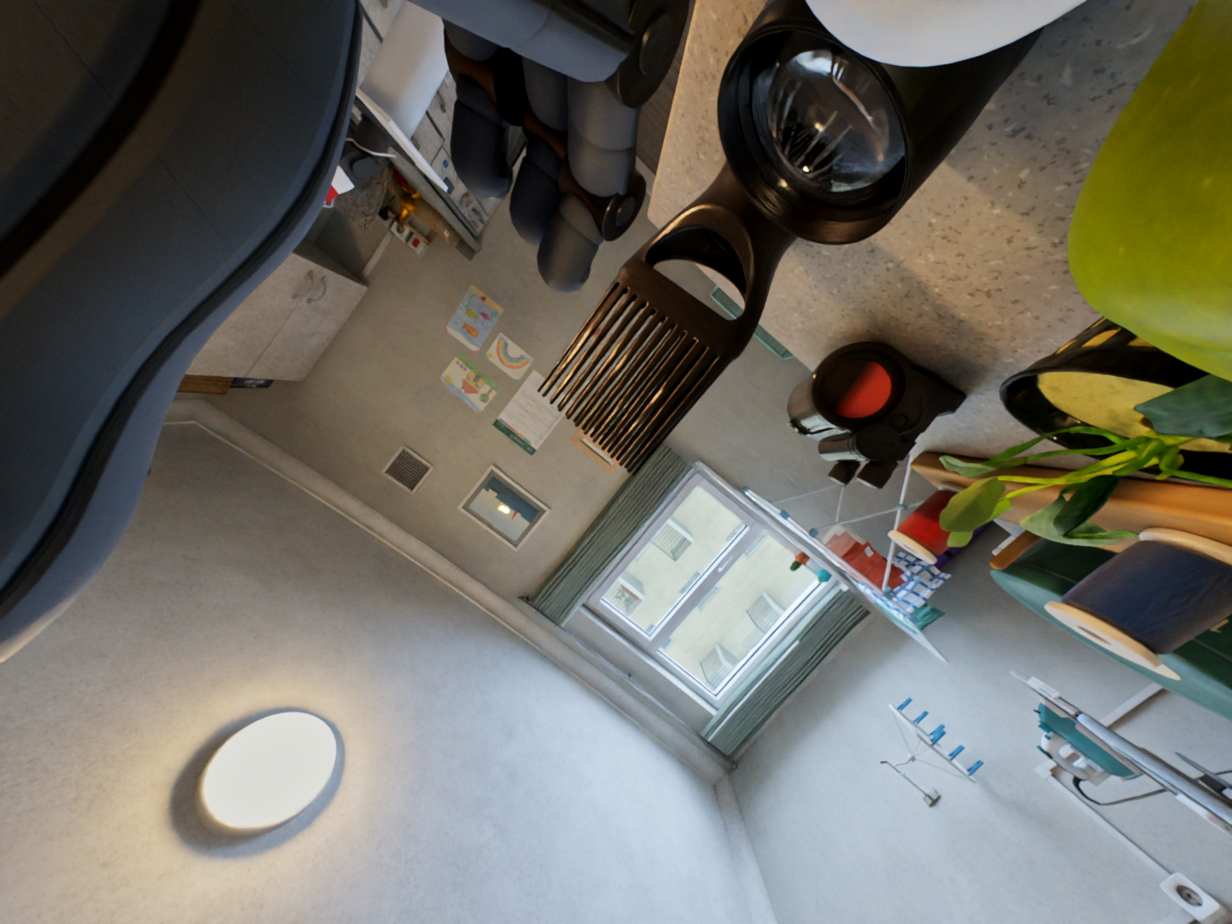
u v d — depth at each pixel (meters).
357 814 1.465
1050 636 2.108
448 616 2.419
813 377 0.274
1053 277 0.169
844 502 2.681
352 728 1.643
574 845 1.882
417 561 2.611
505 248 2.382
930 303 0.216
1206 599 0.216
